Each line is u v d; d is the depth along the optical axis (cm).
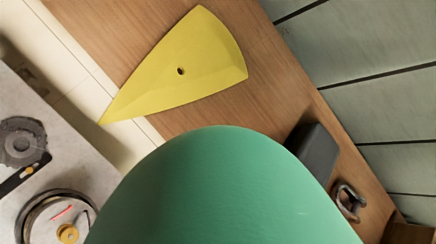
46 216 16.2
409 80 32.9
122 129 23.7
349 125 42.1
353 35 32.9
